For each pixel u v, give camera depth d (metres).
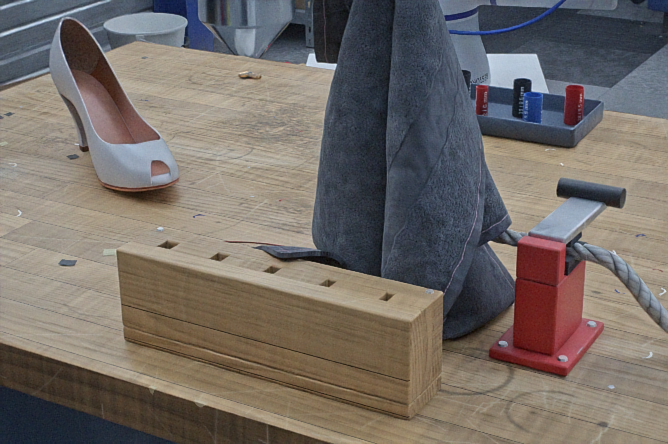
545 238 0.899
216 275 0.890
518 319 0.915
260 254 0.918
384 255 0.887
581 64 4.819
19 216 1.189
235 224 1.164
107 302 1.020
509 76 1.926
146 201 1.219
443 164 0.866
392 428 0.842
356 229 0.914
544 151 1.332
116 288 1.043
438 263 0.870
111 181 1.231
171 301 0.920
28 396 1.039
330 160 0.915
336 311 0.847
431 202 0.865
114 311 1.005
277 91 1.541
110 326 0.981
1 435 1.075
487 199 0.926
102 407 0.928
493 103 1.476
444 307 0.874
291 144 1.363
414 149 0.860
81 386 0.932
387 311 0.833
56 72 1.305
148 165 1.205
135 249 0.930
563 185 0.974
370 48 0.876
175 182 1.219
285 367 0.887
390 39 0.877
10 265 1.088
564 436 0.830
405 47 0.856
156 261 0.914
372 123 0.891
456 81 0.886
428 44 0.860
